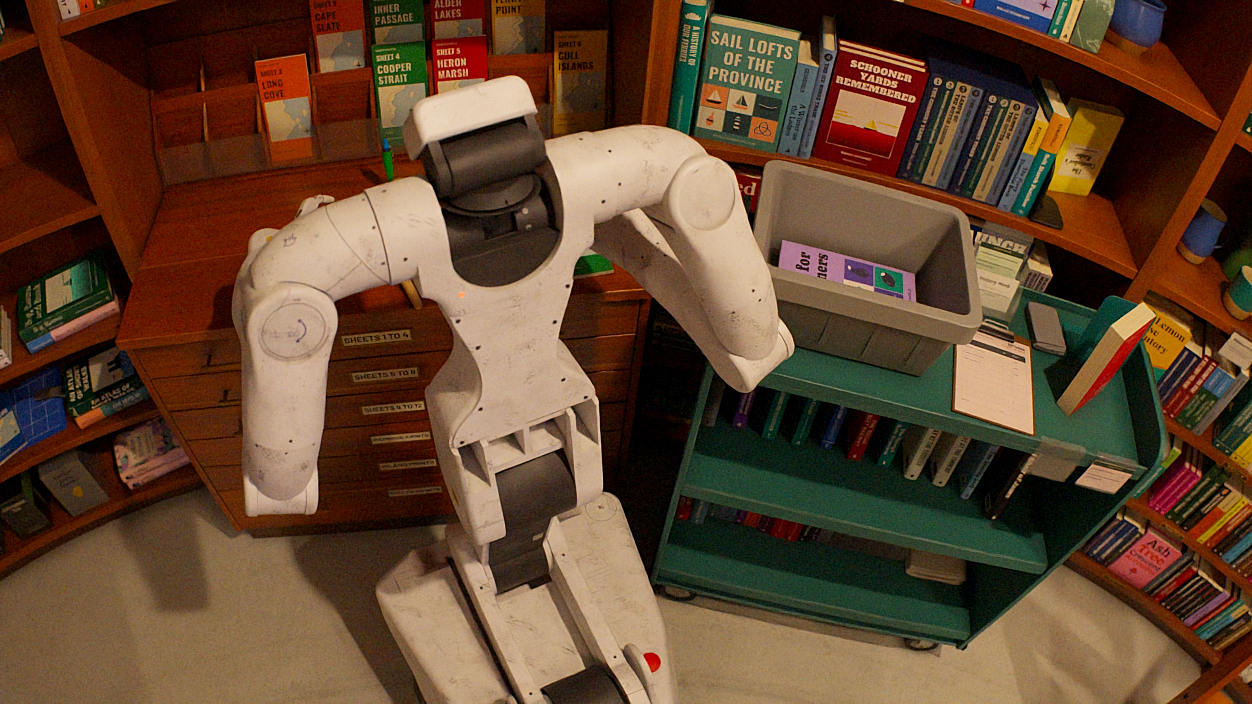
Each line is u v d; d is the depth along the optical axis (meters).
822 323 1.135
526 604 1.487
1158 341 1.372
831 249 1.306
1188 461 1.513
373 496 1.777
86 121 1.108
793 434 1.539
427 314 1.324
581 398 1.002
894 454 1.489
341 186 1.514
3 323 1.415
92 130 1.134
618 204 0.828
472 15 1.455
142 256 1.370
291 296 0.704
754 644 1.828
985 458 1.388
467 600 1.562
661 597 1.903
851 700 1.733
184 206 1.468
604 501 1.642
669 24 1.199
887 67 1.216
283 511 0.887
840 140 1.356
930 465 1.530
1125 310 1.116
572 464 1.056
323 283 0.719
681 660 1.798
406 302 1.316
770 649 1.820
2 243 1.179
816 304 1.078
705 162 0.841
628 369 1.559
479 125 0.743
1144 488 1.616
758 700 1.735
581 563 1.548
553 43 1.534
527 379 0.933
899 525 1.401
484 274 0.812
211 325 1.263
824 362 1.192
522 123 0.773
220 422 1.478
